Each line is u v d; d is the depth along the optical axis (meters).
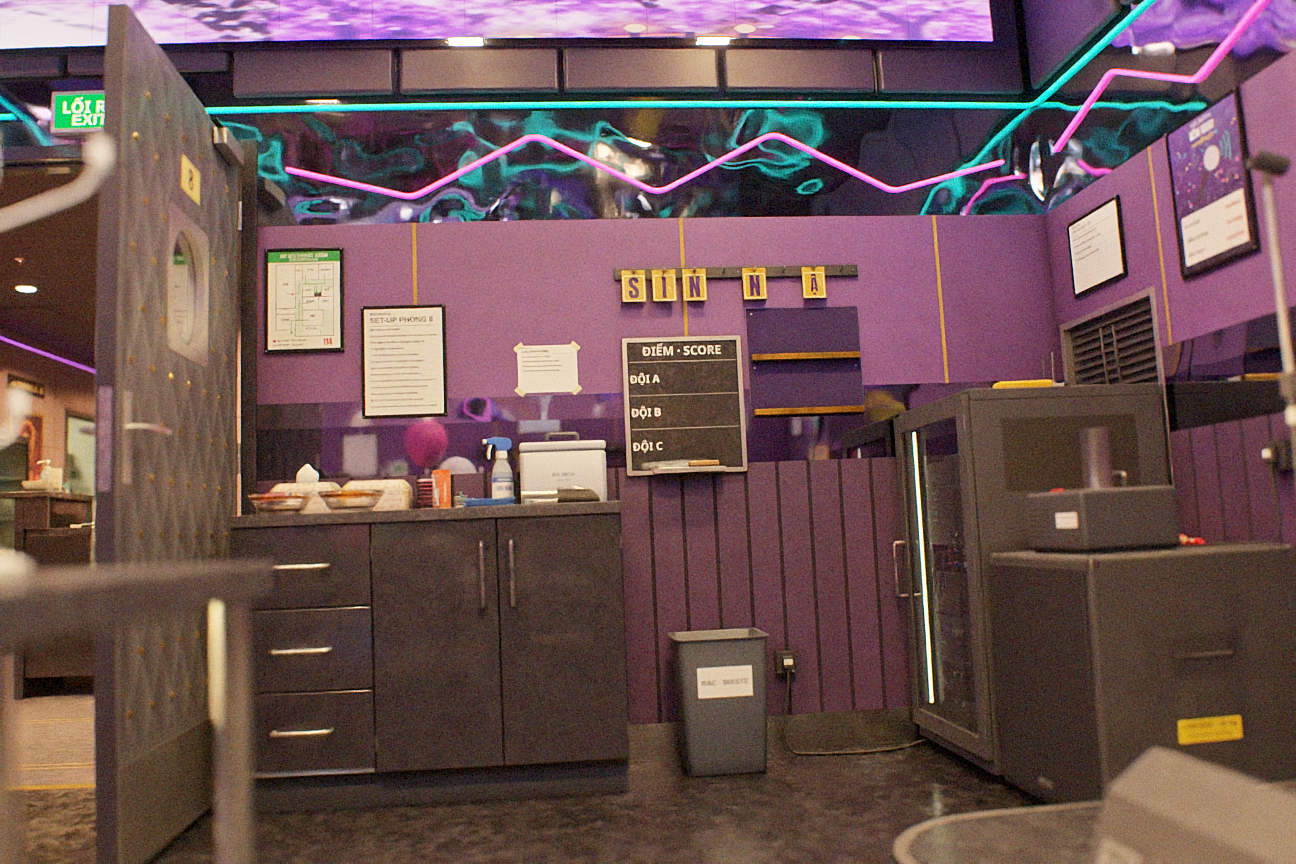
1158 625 2.229
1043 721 2.446
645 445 3.348
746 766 3.020
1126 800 1.386
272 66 3.351
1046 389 2.859
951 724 2.984
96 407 2.242
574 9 3.458
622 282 3.382
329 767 2.745
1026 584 2.522
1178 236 2.787
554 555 2.863
